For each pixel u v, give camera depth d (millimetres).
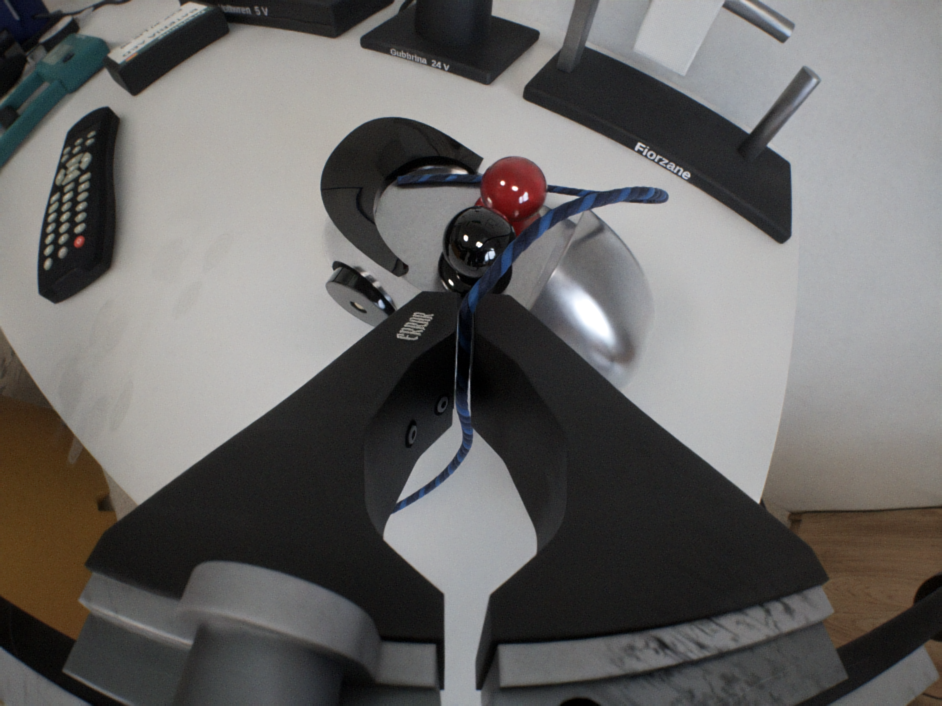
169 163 208
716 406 188
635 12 244
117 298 176
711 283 212
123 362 166
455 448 171
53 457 700
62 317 168
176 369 168
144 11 291
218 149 213
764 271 221
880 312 333
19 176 199
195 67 244
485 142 228
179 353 171
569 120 244
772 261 225
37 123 213
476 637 146
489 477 168
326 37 261
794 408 595
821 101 214
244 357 174
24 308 166
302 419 53
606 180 228
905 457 485
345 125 225
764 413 190
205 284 184
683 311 204
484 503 165
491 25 262
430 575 153
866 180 239
